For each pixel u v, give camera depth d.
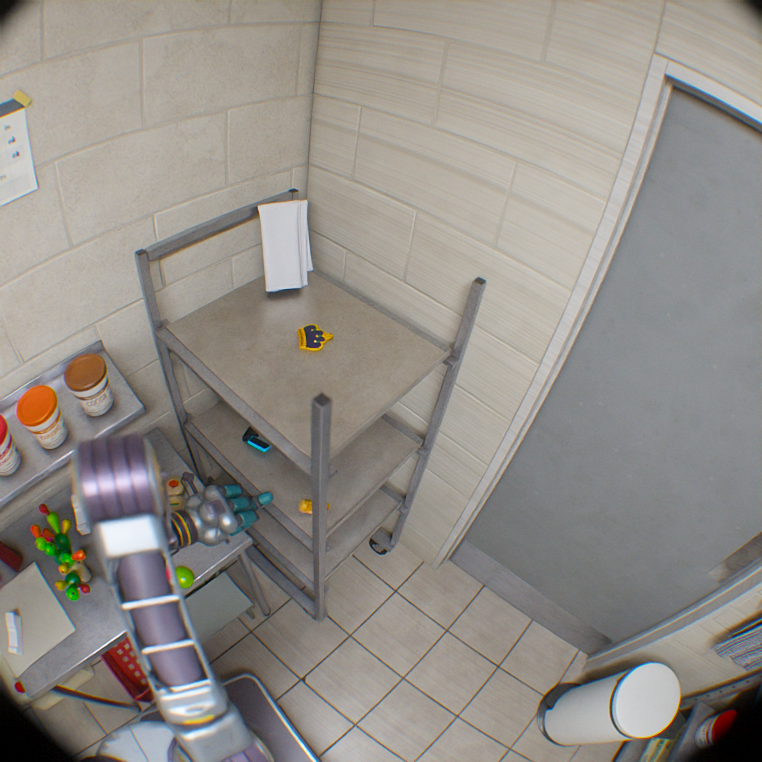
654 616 1.243
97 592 0.897
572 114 0.724
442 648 1.662
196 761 0.384
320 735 1.310
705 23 0.448
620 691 1.035
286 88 1.043
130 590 0.430
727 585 0.959
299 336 1.079
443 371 1.305
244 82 0.937
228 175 1.078
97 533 0.414
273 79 0.994
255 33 0.863
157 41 0.698
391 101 0.976
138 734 0.540
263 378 0.978
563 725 1.235
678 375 0.894
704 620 0.983
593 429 1.134
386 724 1.378
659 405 0.962
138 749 0.514
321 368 1.023
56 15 0.483
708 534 0.977
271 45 0.920
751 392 0.767
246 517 0.955
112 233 0.897
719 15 0.420
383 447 1.347
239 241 1.237
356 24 0.910
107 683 1.259
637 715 0.949
